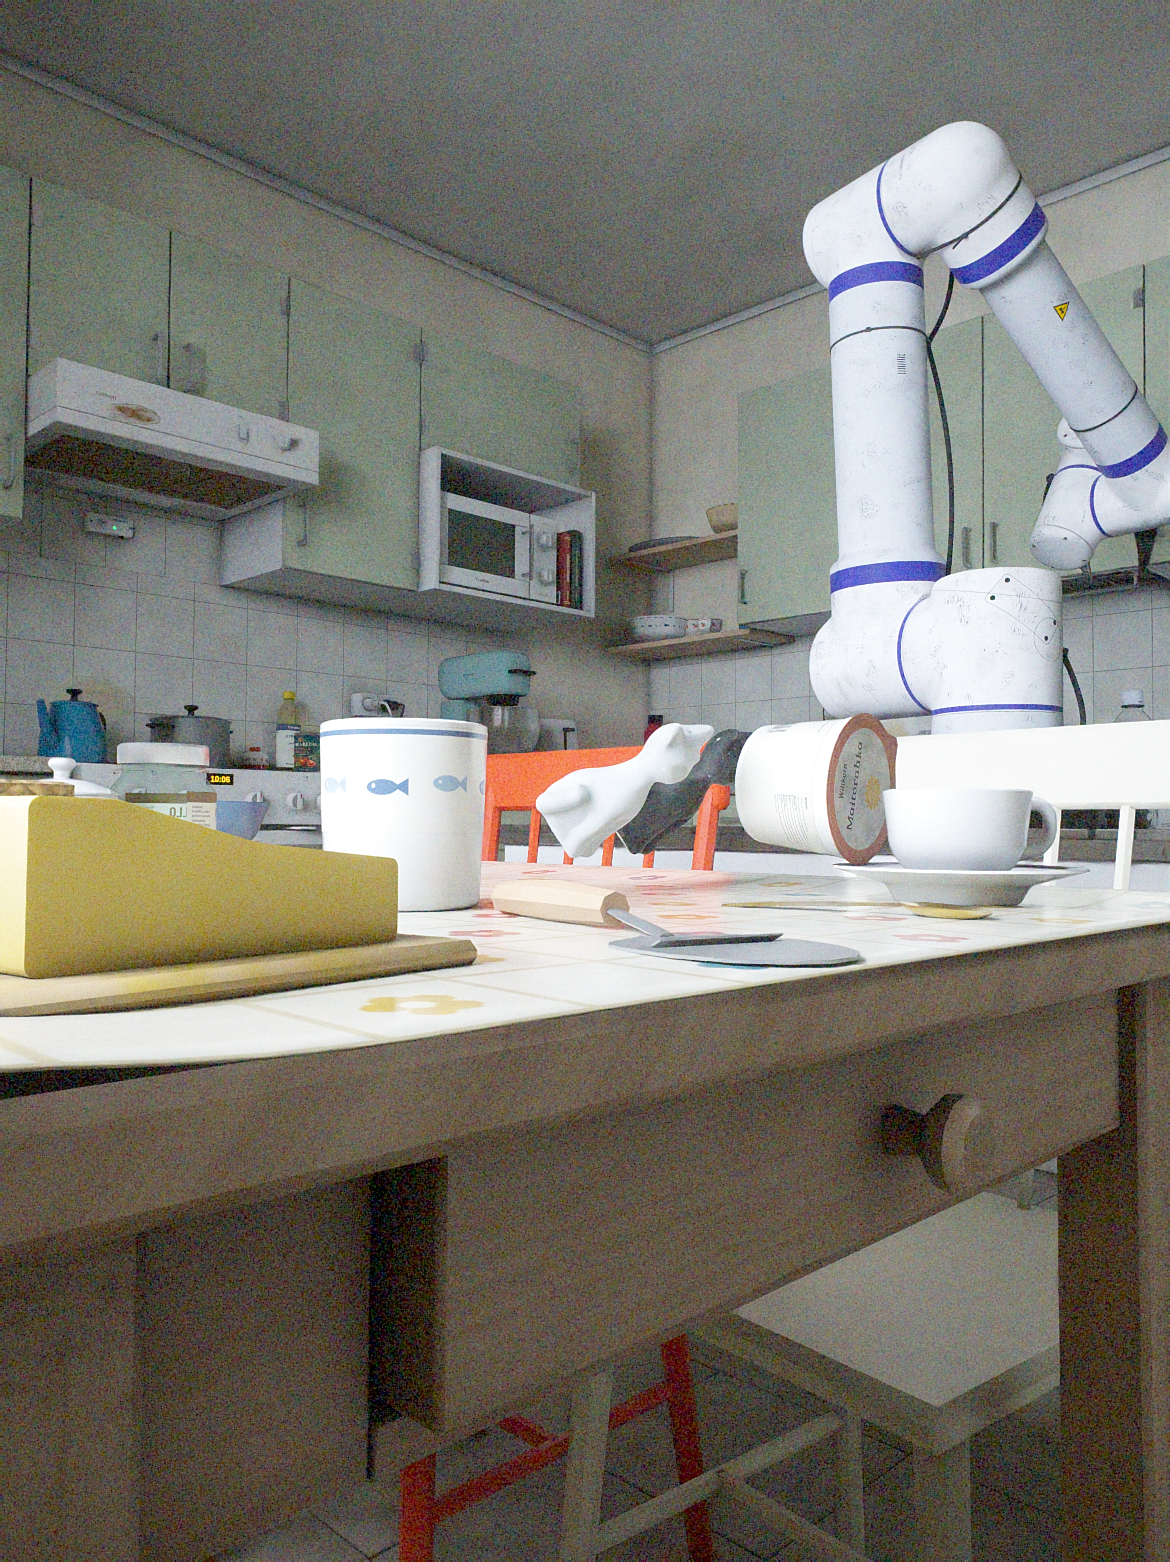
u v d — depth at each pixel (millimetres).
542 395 3430
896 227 1536
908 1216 417
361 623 3345
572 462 3513
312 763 2847
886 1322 776
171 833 279
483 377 3269
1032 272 1532
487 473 3247
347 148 3046
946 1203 480
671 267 3678
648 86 2782
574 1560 937
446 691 3237
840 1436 1158
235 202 3100
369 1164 227
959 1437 662
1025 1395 706
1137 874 1273
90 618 2795
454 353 3197
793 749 681
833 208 1606
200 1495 248
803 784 668
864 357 1575
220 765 2735
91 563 2800
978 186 1457
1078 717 3132
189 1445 247
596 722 4034
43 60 2711
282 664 3160
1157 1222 615
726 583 4006
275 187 3177
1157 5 2506
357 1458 276
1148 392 2730
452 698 3233
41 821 254
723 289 3826
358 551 2958
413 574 3080
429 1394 269
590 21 2560
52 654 2731
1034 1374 718
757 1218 354
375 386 3007
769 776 685
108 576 2829
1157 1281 612
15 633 2673
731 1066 305
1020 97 2818
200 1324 249
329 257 3304
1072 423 1678
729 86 2780
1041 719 1405
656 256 3608
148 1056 198
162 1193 195
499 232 3469
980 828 608
